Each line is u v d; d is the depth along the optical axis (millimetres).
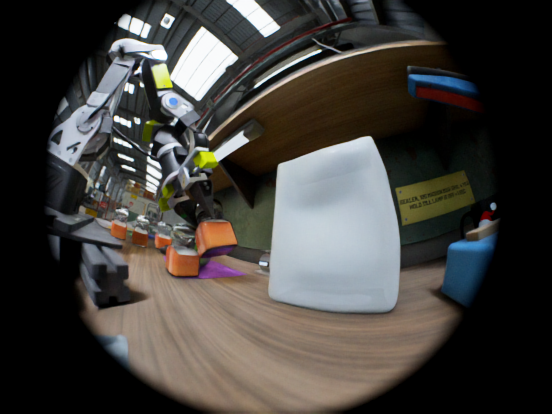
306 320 90
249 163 447
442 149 115
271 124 285
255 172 505
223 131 305
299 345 52
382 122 218
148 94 136
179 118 177
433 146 149
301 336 63
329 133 294
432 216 134
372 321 57
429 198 148
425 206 153
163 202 192
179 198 197
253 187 506
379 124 227
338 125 264
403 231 179
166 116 163
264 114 258
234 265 367
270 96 214
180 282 140
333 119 251
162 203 189
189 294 114
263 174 517
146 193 8224
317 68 148
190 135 208
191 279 169
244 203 529
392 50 62
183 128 194
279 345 53
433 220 131
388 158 245
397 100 148
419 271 108
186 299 99
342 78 155
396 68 88
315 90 192
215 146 360
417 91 65
